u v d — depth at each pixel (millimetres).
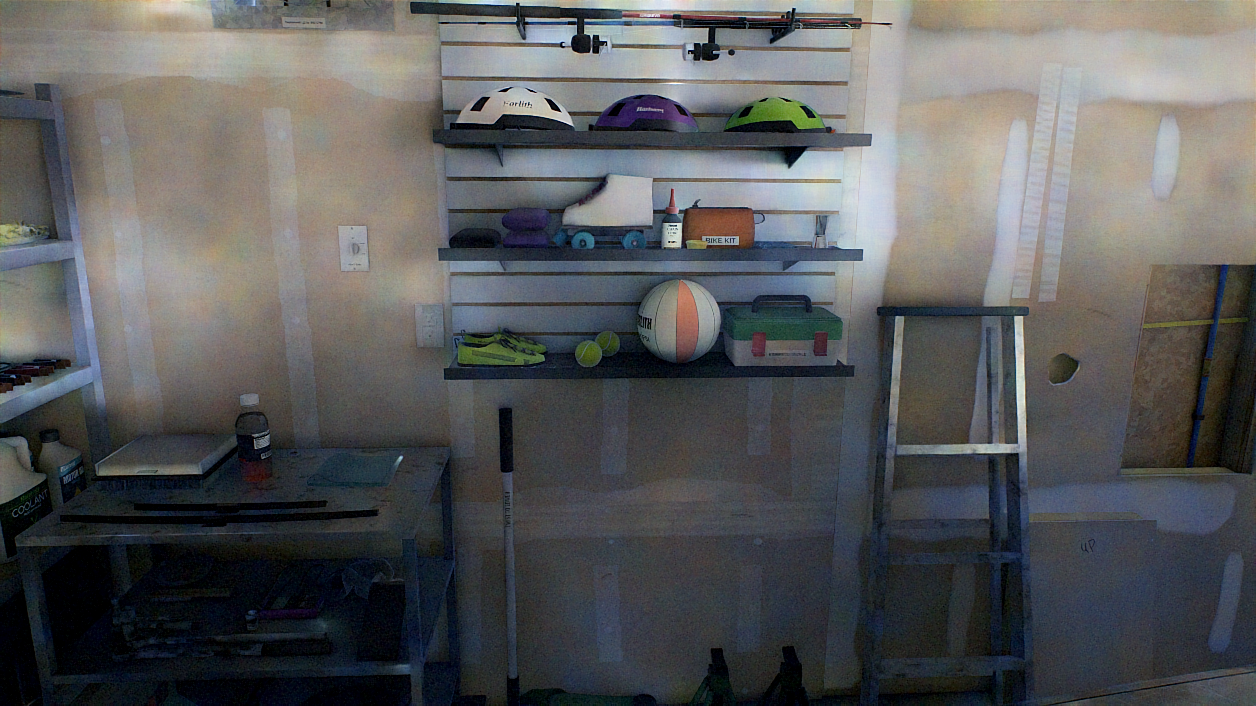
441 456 2100
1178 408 2391
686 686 2394
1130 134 2095
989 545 2220
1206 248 2177
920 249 2132
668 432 2209
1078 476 2311
